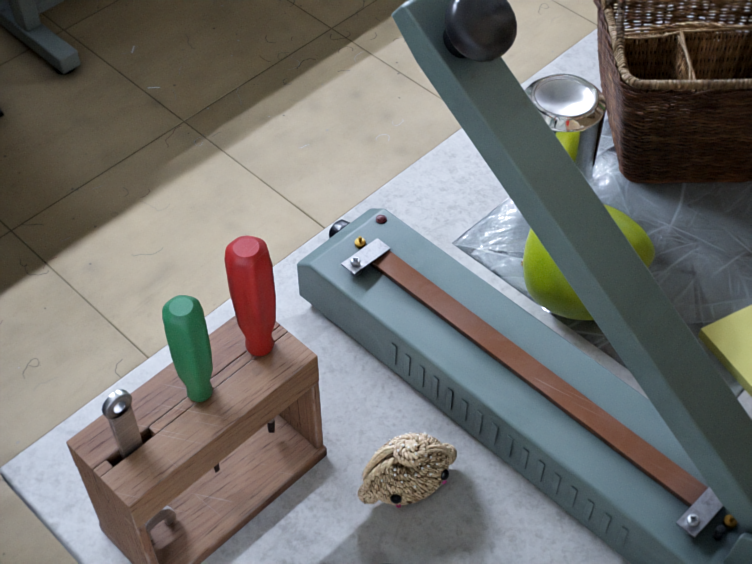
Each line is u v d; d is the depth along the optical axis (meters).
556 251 0.660
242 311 0.688
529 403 0.782
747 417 0.675
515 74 2.294
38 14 2.345
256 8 2.434
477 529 0.788
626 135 0.958
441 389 0.818
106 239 2.023
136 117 2.222
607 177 1.001
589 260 0.651
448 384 0.805
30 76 2.301
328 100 2.249
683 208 0.977
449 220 0.970
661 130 0.945
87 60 2.331
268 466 0.807
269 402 0.720
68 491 0.809
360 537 0.785
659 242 0.953
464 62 0.642
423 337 0.818
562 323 0.900
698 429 0.660
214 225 2.042
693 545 0.715
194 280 1.962
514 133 0.647
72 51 2.272
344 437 0.836
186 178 2.117
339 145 2.169
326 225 2.040
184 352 0.660
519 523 0.791
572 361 0.804
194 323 0.644
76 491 0.809
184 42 2.365
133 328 1.898
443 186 0.995
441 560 0.774
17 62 2.329
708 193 0.988
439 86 0.652
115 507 0.696
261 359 0.730
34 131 2.199
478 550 0.778
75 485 0.812
